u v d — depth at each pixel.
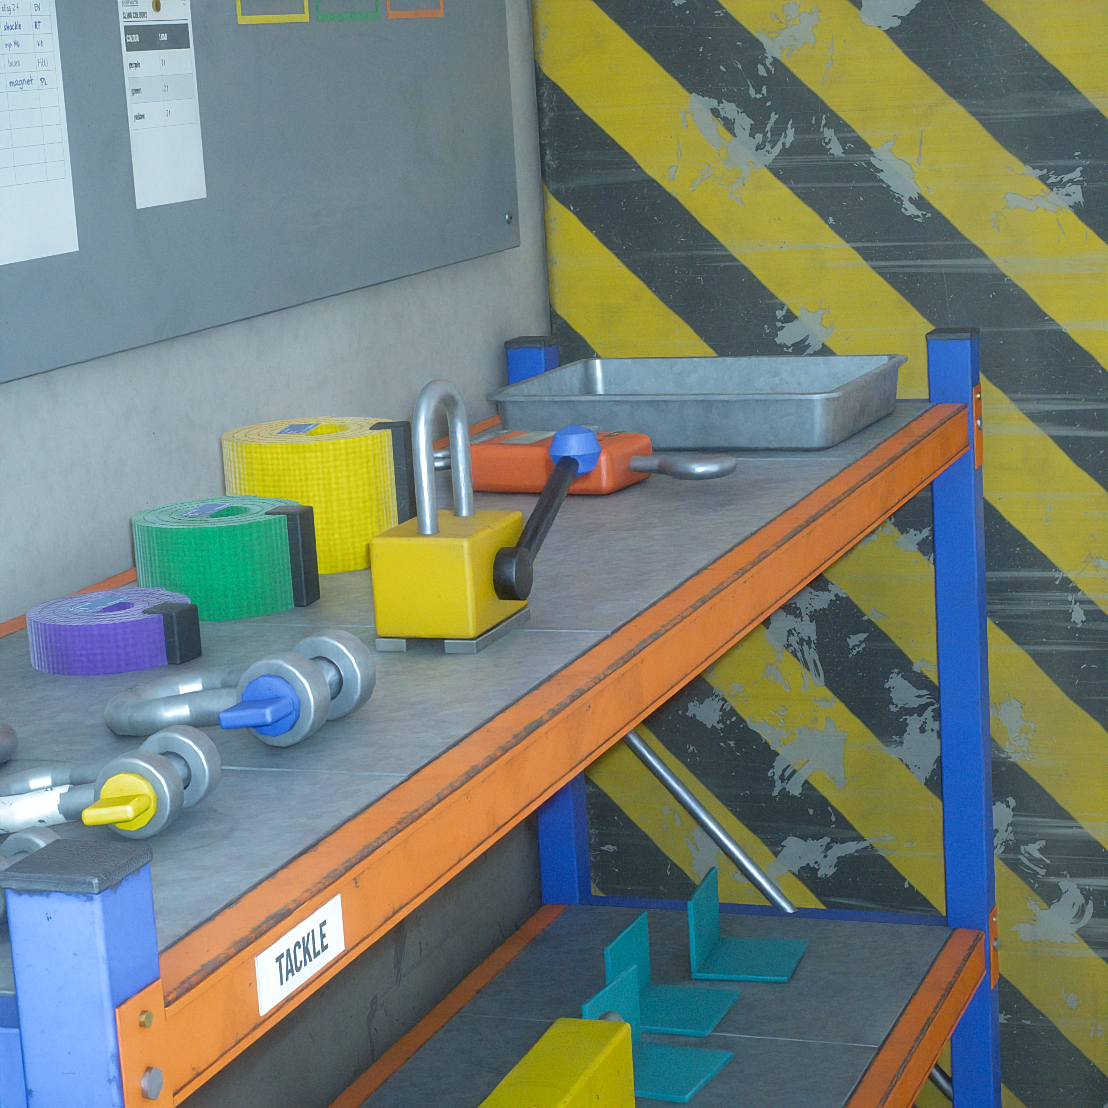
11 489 1.729
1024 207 2.467
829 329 2.556
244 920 1.079
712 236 2.578
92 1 1.784
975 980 2.441
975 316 2.504
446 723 1.367
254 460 1.775
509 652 1.517
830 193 2.528
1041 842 2.587
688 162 2.571
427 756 1.306
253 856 1.162
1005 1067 2.648
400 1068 2.224
